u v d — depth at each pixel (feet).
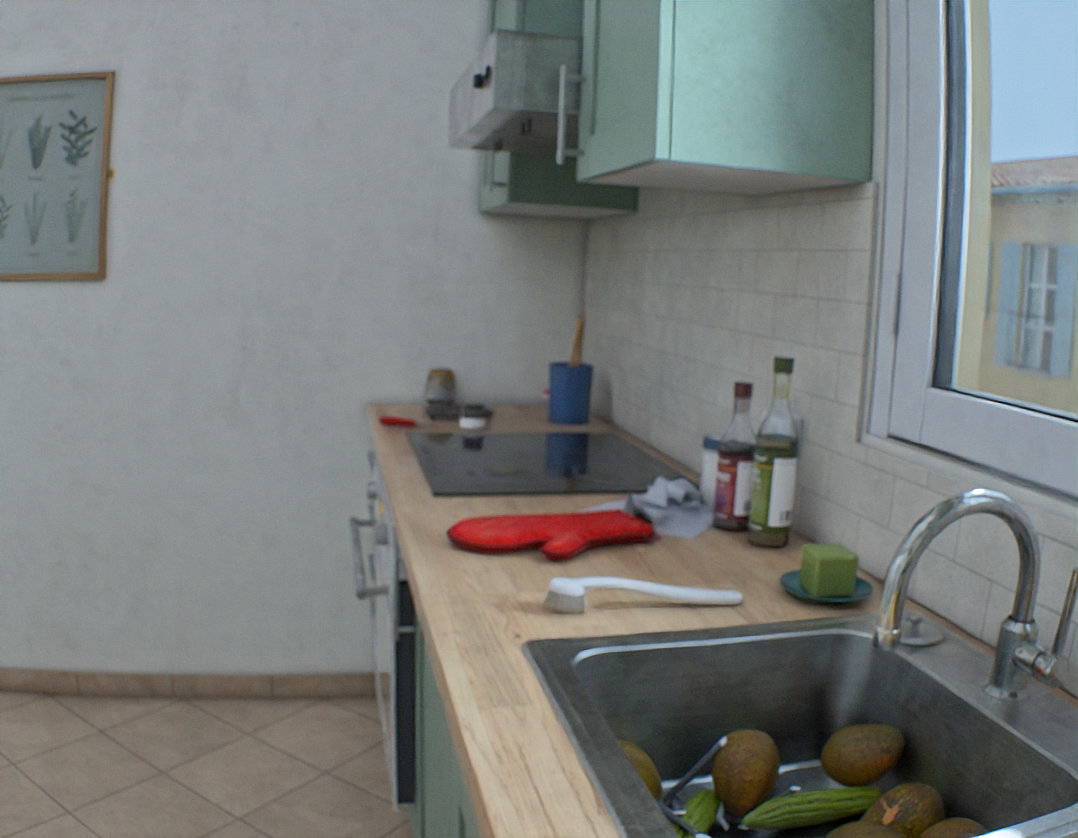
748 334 5.365
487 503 5.135
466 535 4.245
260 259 8.120
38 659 8.216
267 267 8.146
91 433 8.017
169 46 7.584
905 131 3.838
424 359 8.613
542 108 5.032
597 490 5.465
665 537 4.610
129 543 8.262
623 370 7.668
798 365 4.775
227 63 7.738
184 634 8.524
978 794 2.629
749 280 5.344
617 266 7.825
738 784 2.961
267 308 8.209
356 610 8.873
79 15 7.319
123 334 7.943
